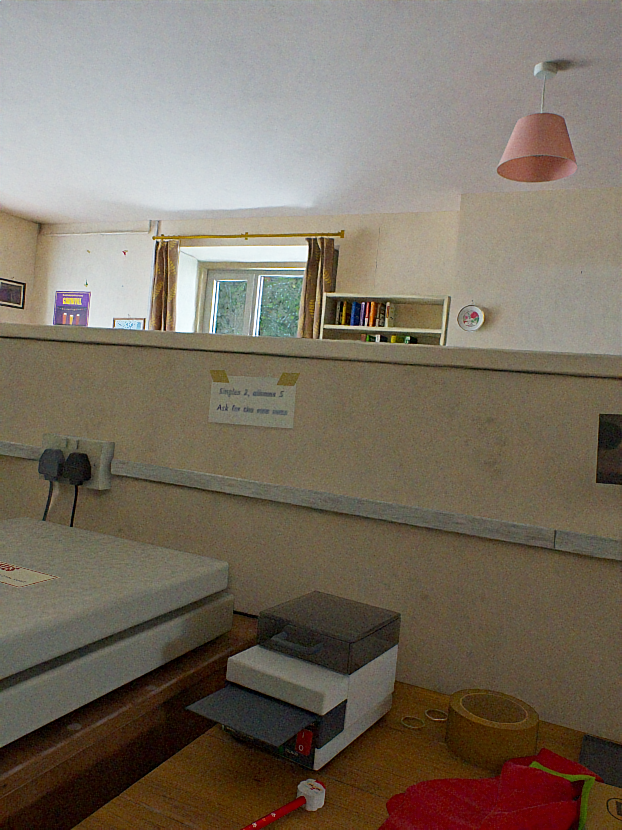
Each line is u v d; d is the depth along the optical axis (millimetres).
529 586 918
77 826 592
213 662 891
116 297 5797
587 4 2195
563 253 3936
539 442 917
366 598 1018
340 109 3159
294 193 4524
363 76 2821
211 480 1120
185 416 1164
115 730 722
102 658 718
